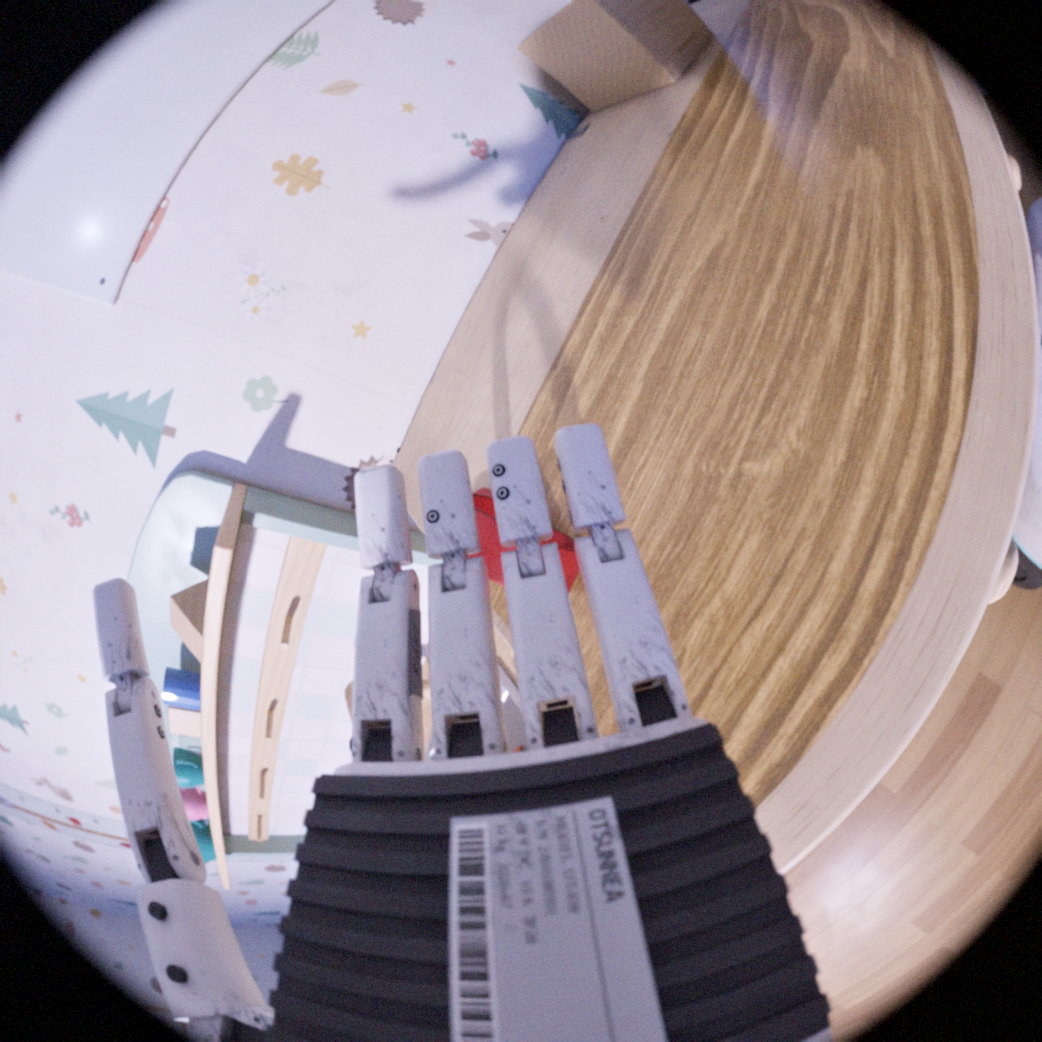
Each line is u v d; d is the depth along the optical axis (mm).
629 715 71
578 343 222
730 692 113
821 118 104
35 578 207
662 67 196
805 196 118
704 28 168
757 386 132
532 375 250
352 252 307
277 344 308
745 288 142
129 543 281
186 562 304
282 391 328
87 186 113
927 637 69
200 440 298
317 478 382
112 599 68
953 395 71
